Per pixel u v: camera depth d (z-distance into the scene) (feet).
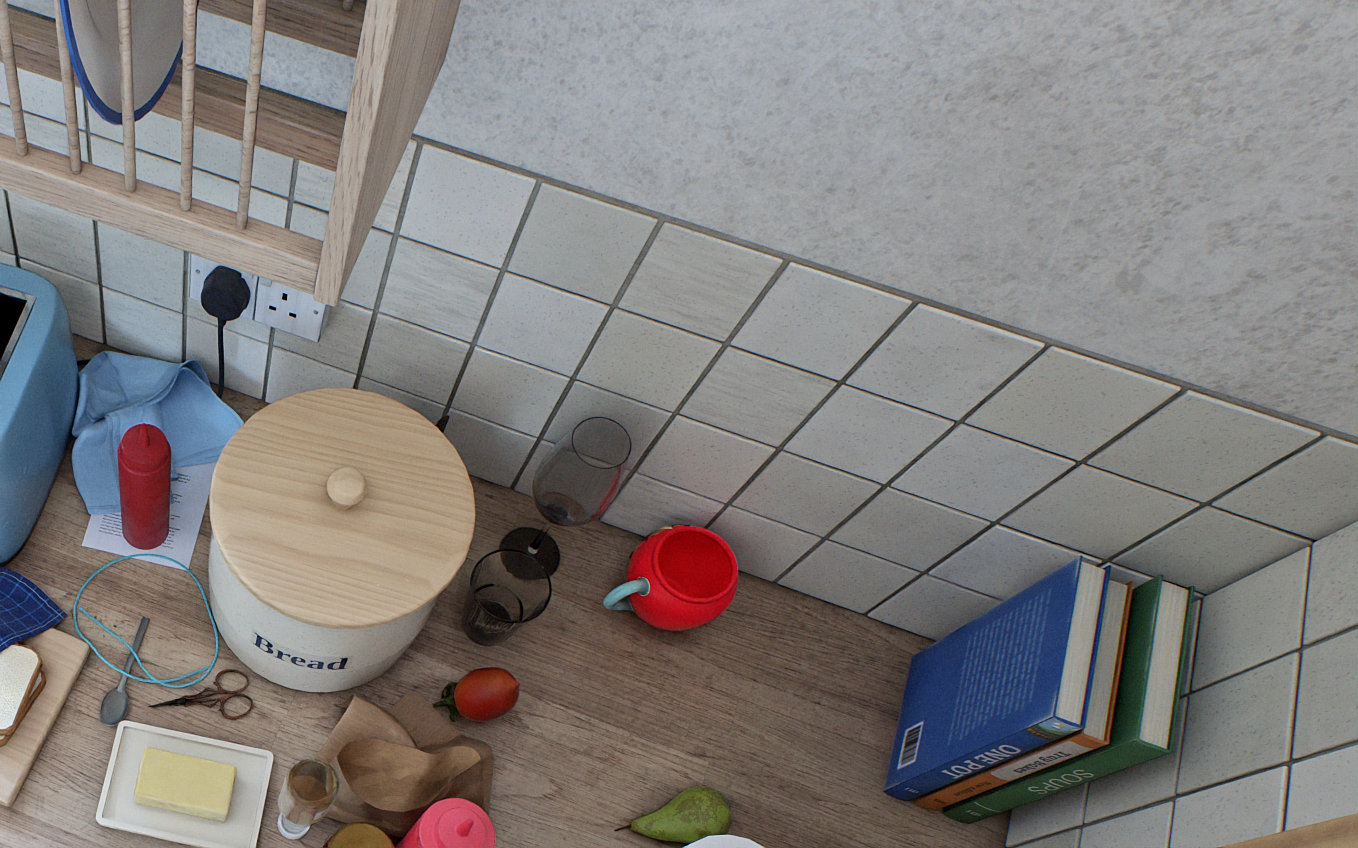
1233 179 2.364
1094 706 3.207
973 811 3.767
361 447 3.544
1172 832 3.138
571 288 3.283
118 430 4.241
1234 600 3.243
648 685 4.019
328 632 3.476
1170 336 2.725
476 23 2.707
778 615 4.107
